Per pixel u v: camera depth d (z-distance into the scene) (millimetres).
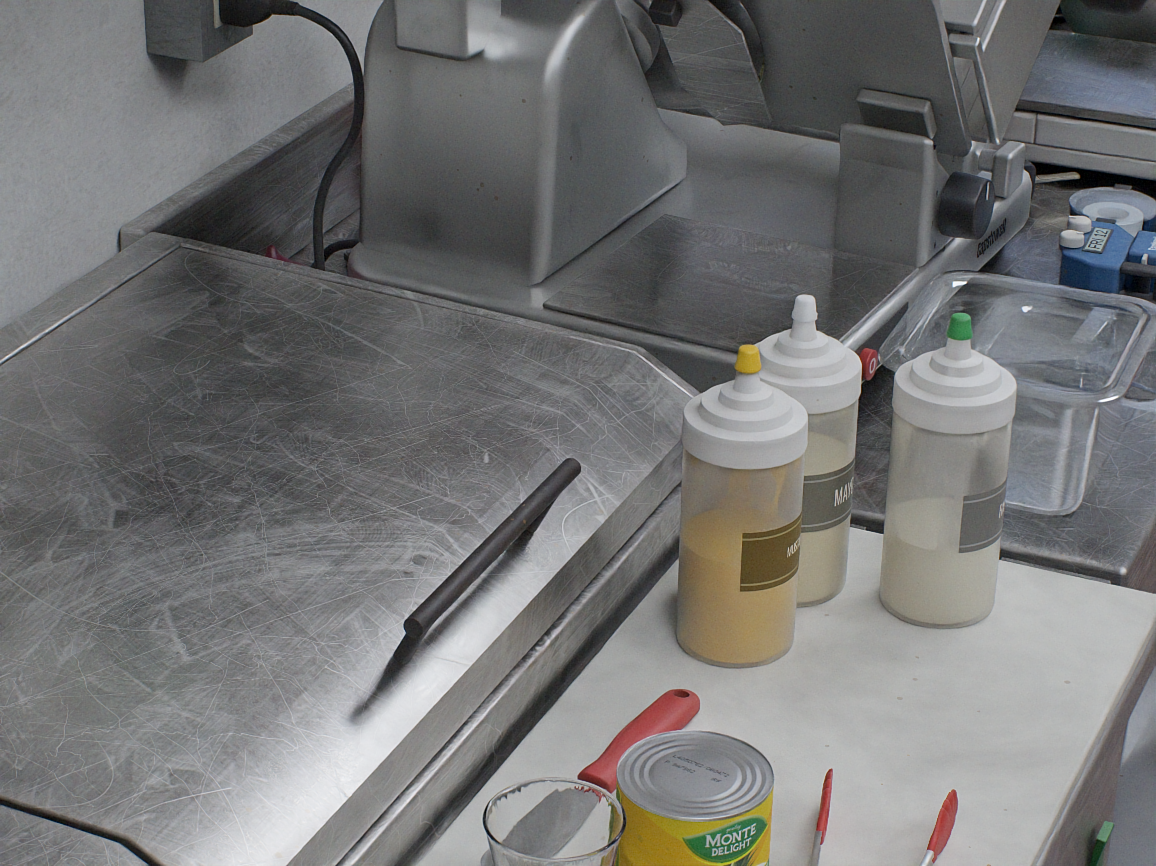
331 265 2126
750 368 1514
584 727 1515
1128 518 1771
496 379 1690
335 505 1538
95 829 1257
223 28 1926
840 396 1576
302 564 1478
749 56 1940
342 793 1334
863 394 1932
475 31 1878
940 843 1394
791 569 1558
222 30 1925
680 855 1271
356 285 1808
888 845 1418
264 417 1631
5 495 1532
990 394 1559
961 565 1595
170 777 1294
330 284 1806
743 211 2064
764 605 1554
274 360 1701
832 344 1599
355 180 2212
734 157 2167
